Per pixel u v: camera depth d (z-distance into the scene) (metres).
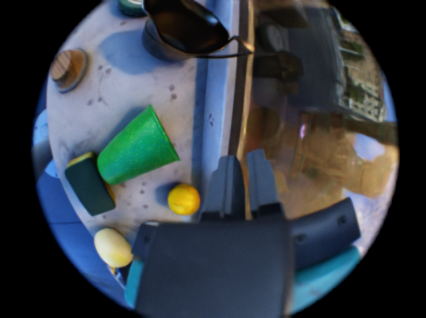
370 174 0.644
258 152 0.083
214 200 0.065
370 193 0.611
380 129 0.359
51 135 0.084
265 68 1.132
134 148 0.136
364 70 0.354
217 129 0.227
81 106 0.118
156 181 0.239
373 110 0.394
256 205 0.056
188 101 0.228
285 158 1.606
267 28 0.940
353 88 0.513
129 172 0.144
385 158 0.452
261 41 1.060
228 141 0.235
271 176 0.065
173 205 0.214
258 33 1.047
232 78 0.197
